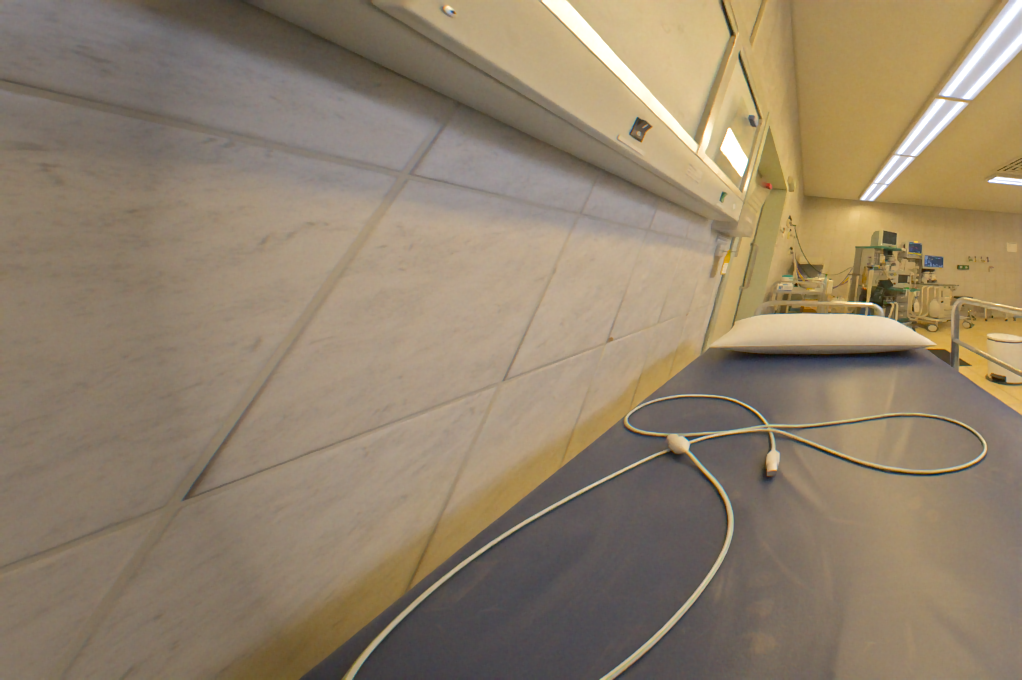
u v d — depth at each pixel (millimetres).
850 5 1615
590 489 303
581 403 530
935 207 6456
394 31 191
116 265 155
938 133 2949
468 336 328
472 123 296
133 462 168
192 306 176
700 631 192
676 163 515
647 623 195
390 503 286
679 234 793
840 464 361
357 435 256
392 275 259
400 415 281
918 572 235
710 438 401
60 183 141
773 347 751
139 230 159
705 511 282
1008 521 287
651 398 509
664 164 478
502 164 330
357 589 273
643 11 388
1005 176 4169
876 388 595
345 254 232
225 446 195
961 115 2688
